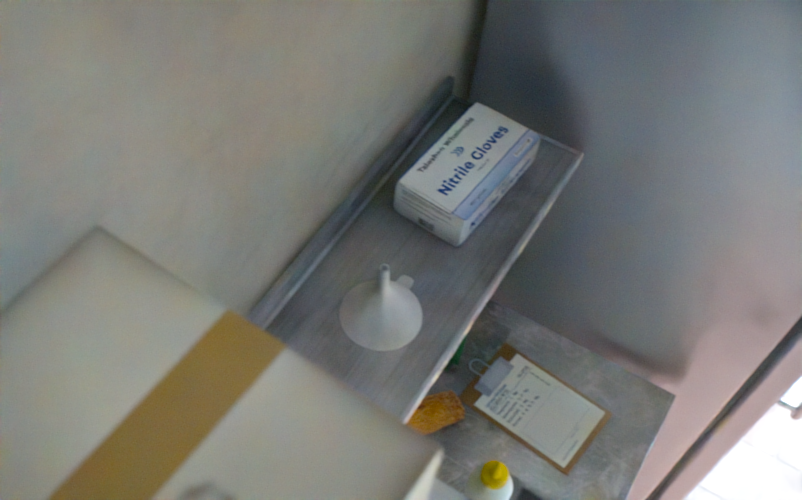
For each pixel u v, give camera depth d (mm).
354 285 1287
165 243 927
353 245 1326
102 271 594
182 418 537
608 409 1731
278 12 901
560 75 1387
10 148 657
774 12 1138
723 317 1569
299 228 1236
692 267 1524
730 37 1193
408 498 518
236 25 844
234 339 568
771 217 1363
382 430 537
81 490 511
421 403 1686
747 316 1536
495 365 1757
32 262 746
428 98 1457
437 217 1305
